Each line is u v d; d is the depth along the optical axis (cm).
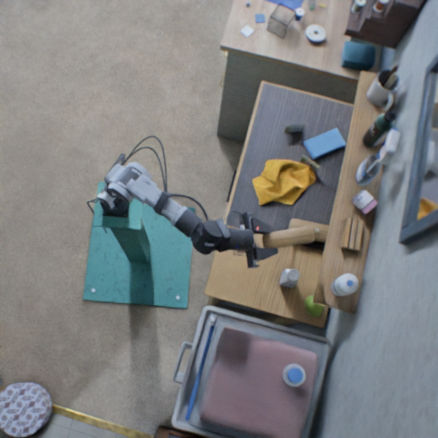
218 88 245.5
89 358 222.2
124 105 245.5
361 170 125.6
